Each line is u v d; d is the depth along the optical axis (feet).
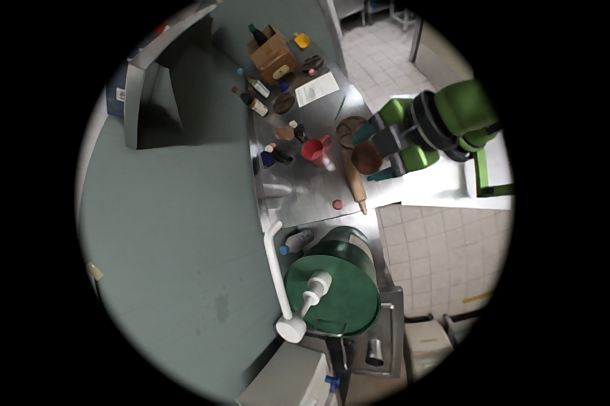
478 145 0.591
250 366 0.793
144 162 0.710
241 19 1.304
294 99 1.752
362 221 2.020
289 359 0.852
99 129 0.350
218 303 0.935
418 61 2.179
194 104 1.243
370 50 3.272
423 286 2.440
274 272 0.526
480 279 1.410
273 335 1.257
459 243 2.018
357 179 1.176
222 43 1.700
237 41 1.774
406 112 0.301
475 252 1.674
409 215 2.941
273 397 0.427
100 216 0.364
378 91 3.337
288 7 1.230
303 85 1.695
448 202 1.010
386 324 1.182
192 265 0.888
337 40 2.069
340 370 1.368
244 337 0.954
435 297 2.150
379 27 2.824
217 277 1.047
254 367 0.815
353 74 3.776
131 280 0.437
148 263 0.586
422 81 2.436
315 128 1.574
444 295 2.000
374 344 1.122
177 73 0.991
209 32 1.094
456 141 0.239
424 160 0.318
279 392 0.476
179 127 0.987
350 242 1.292
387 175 0.551
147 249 0.614
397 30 2.430
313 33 1.892
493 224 1.406
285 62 1.576
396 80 2.937
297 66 1.792
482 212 1.660
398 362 0.908
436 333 1.380
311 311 0.984
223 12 1.045
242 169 1.833
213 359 0.596
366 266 0.903
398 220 3.107
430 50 1.505
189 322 0.642
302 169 1.654
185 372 0.366
